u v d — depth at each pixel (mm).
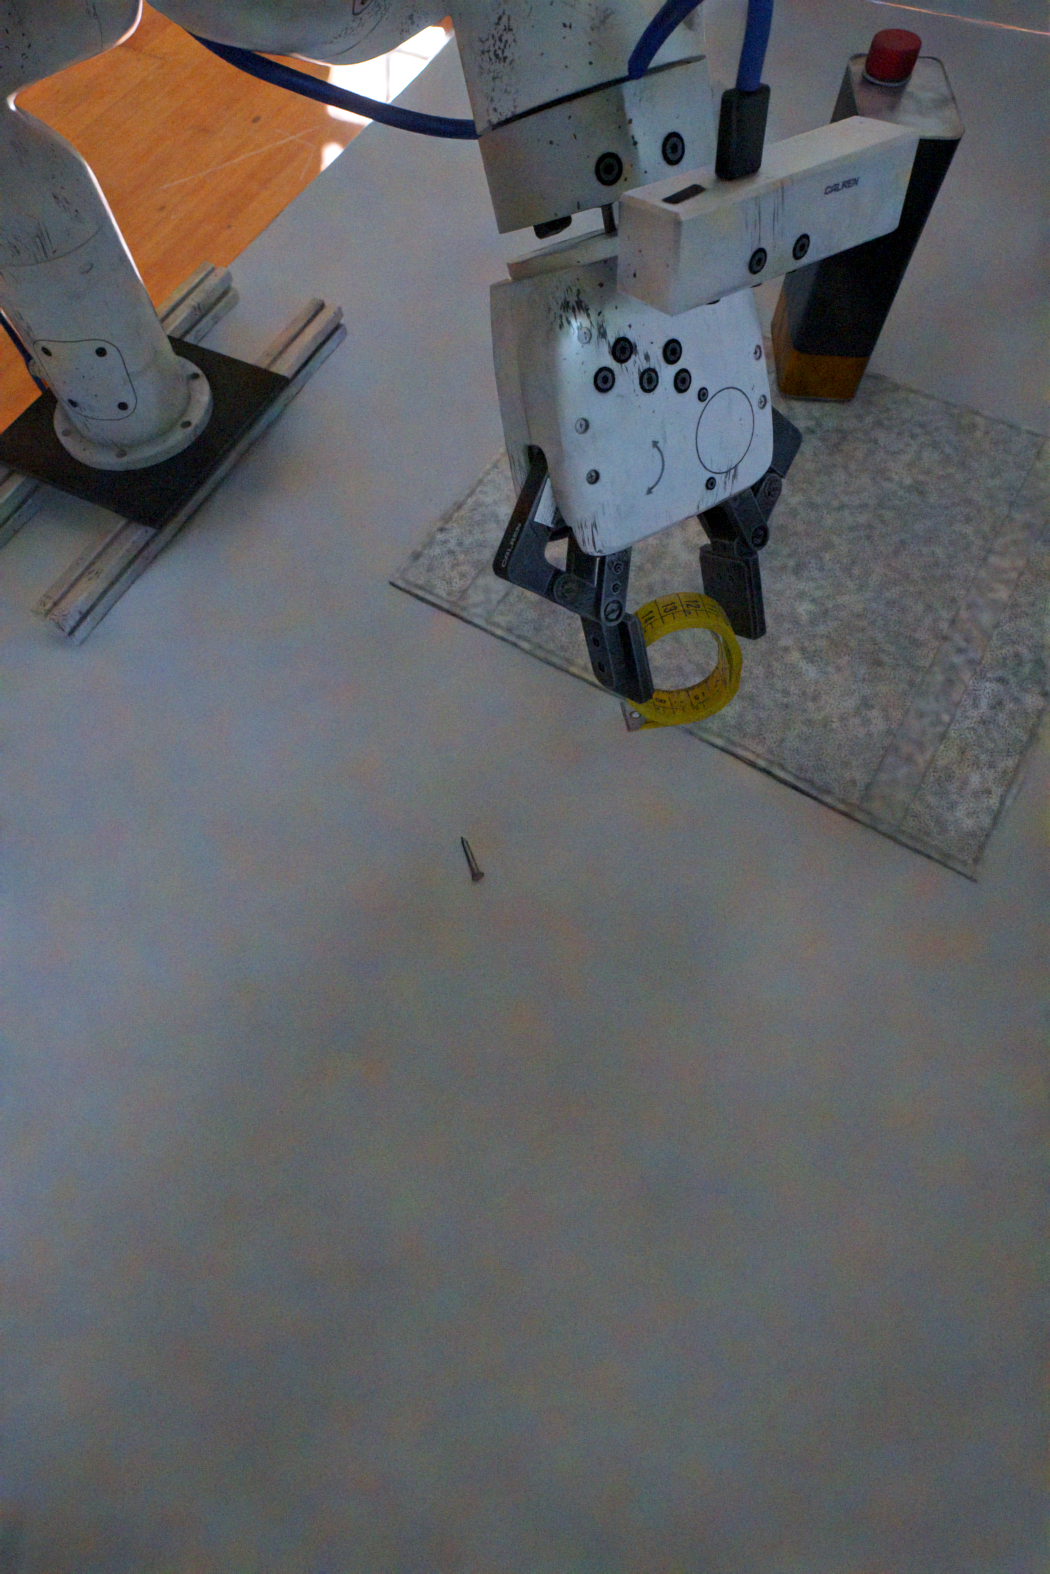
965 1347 450
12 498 685
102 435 666
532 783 593
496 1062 517
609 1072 513
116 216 2293
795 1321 457
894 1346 451
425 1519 427
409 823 584
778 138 891
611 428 304
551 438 306
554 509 324
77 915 564
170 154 2401
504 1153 496
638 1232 477
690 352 306
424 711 619
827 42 960
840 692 610
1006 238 814
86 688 637
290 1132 505
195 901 566
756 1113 501
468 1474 434
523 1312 463
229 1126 507
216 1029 531
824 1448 434
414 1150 498
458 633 646
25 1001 542
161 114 2483
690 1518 424
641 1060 515
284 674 636
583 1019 526
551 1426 441
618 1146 496
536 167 265
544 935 549
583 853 571
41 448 691
